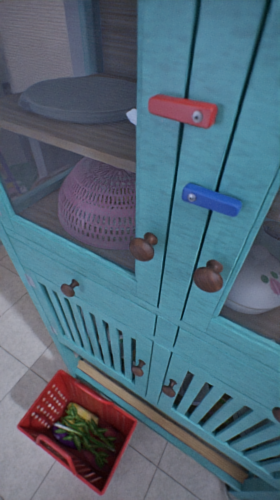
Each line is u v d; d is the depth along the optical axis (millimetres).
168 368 560
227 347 386
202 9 160
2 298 1667
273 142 185
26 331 1515
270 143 186
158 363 571
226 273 290
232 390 465
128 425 1052
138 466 1104
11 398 1263
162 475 1086
